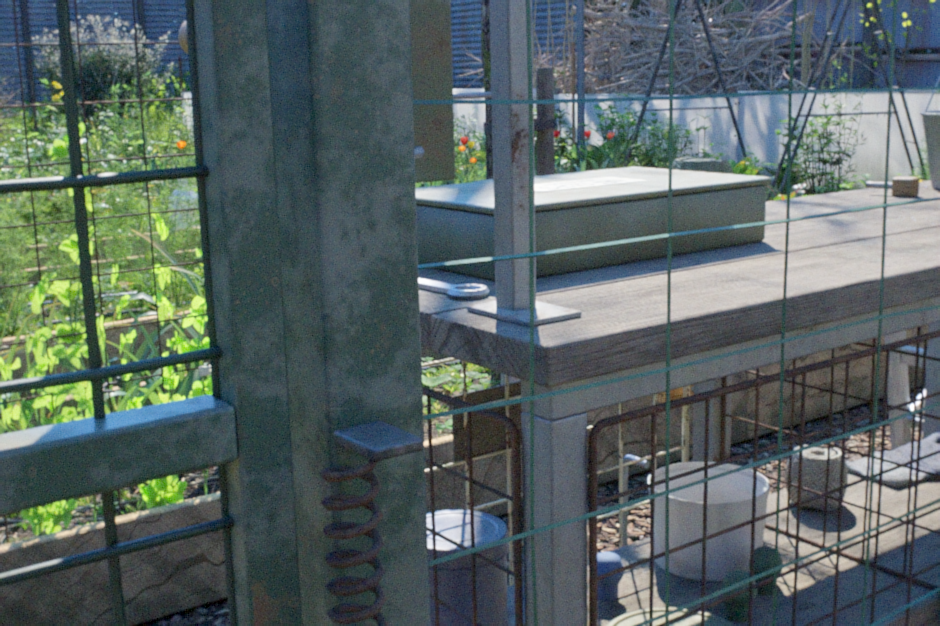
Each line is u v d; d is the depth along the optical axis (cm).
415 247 51.9
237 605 51.1
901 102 704.2
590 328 71.6
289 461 50.0
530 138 57.6
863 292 84.8
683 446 130.0
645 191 94.0
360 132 49.3
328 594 53.2
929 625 108.4
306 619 55.5
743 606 103.1
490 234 86.9
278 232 48.2
